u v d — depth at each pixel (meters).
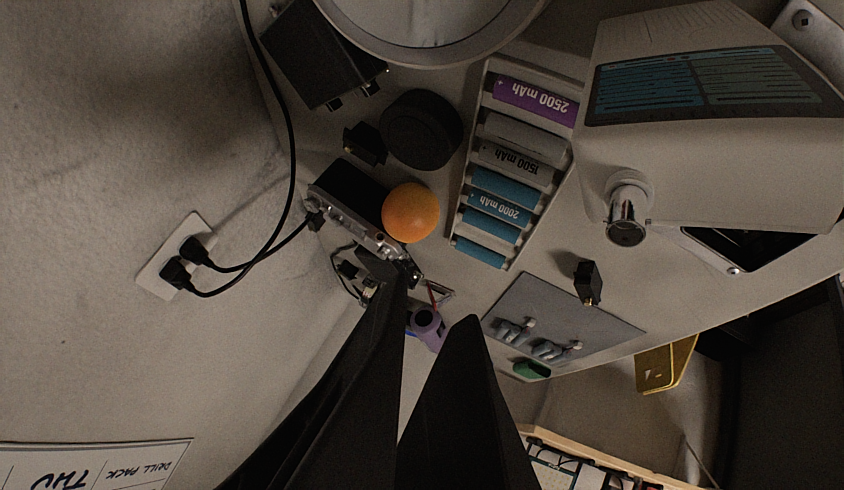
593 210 0.082
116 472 0.299
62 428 0.211
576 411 0.944
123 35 0.161
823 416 0.488
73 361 0.220
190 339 0.408
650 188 0.061
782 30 0.074
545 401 0.937
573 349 0.489
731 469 0.733
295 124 0.358
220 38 0.248
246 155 0.375
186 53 0.224
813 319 0.665
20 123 0.117
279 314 0.656
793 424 0.583
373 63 0.215
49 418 0.194
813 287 0.713
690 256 0.223
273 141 0.410
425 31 0.141
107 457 0.280
